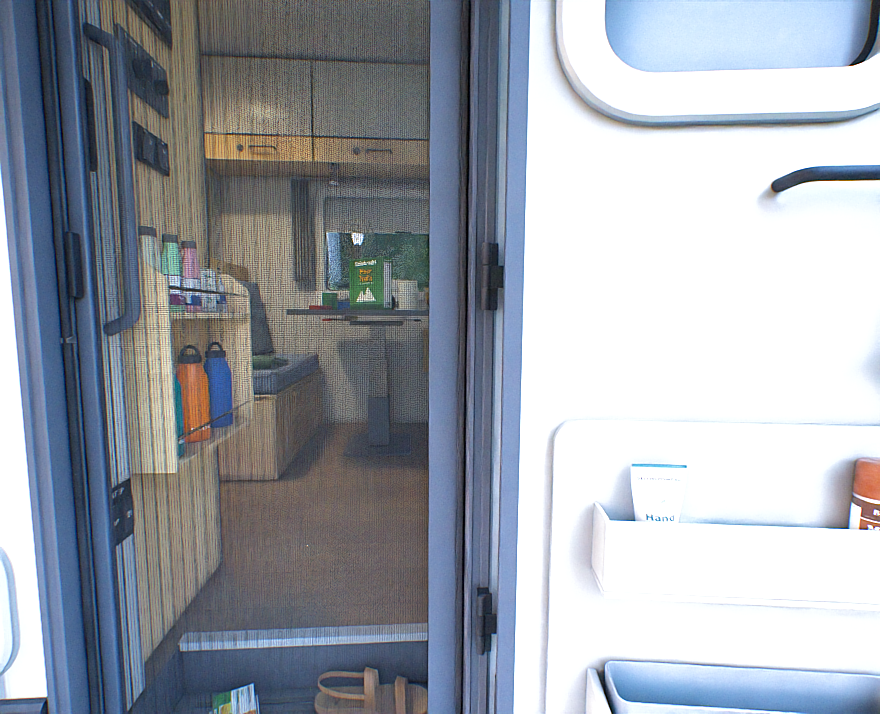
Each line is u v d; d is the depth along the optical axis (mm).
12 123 575
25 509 630
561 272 554
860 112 503
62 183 622
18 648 648
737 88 505
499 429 666
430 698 744
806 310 539
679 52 541
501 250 640
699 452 545
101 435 673
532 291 559
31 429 611
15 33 563
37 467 619
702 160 531
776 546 494
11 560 636
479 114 614
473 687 698
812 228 530
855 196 523
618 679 574
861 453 532
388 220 2828
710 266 542
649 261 546
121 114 634
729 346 549
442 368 690
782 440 537
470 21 635
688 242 541
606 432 550
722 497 548
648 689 572
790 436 536
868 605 494
